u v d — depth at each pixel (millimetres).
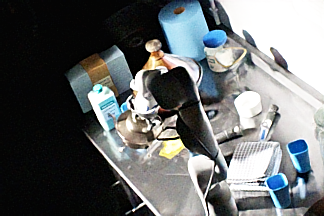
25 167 4879
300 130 3147
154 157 3265
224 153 3172
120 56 3529
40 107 5259
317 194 2898
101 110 3391
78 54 5565
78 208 4510
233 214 2759
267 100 3320
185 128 2450
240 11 3455
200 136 2467
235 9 3489
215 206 2714
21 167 4889
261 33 3388
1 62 5755
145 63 3724
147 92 2638
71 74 3529
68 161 4811
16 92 5449
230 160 3136
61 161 4828
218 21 3679
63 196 4611
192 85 2314
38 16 6056
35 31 5770
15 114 5279
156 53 3345
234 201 2774
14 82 5537
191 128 2442
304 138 3111
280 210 2892
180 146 3268
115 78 3569
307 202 2884
